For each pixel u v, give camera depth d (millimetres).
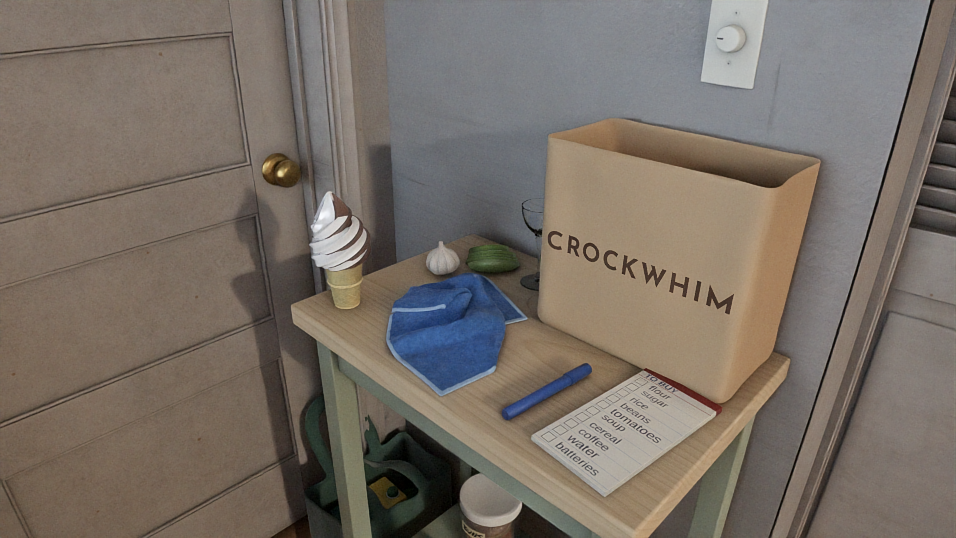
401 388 767
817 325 782
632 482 609
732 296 657
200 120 1109
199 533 1383
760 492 921
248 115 1162
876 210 694
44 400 1058
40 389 1047
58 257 997
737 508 960
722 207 638
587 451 639
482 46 1032
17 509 1069
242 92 1139
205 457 1344
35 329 1013
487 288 971
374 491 1462
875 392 971
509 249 1113
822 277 759
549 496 624
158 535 1305
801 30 688
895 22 621
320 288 1382
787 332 814
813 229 749
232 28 1088
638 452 637
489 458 679
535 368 784
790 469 872
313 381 1492
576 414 692
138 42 985
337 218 839
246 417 1392
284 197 1276
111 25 946
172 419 1257
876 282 862
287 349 1405
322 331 875
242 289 1283
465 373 769
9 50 859
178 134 1088
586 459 628
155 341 1178
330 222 839
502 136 1065
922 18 603
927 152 772
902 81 633
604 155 717
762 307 705
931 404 922
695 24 770
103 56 961
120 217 1051
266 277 1307
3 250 934
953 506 949
